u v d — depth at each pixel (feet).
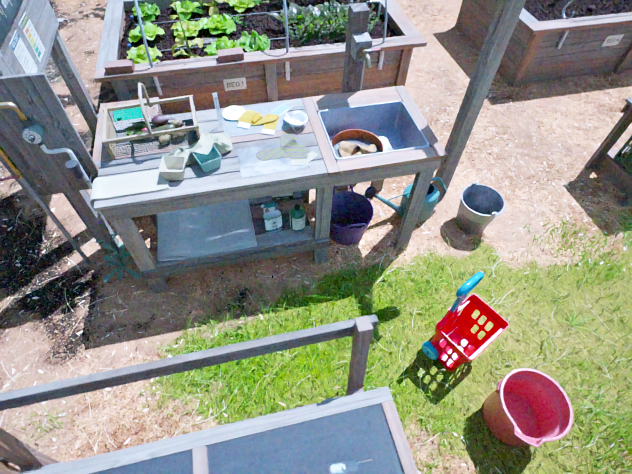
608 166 10.357
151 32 11.150
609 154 10.295
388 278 8.470
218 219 8.178
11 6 6.566
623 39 12.580
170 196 6.103
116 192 6.088
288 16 11.605
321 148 6.806
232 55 9.960
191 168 6.474
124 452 3.848
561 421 6.145
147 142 6.846
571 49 12.433
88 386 3.428
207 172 6.423
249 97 11.233
